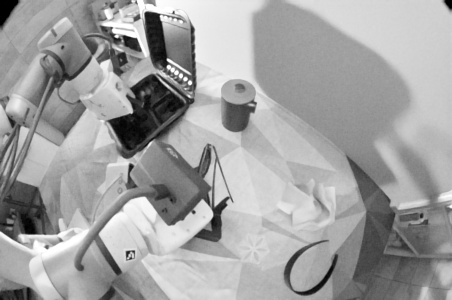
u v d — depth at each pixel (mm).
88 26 675
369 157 340
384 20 91
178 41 287
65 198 316
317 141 412
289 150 398
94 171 353
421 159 193
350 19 137
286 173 378
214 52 413
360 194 367
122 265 112
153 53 357
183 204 117
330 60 234
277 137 408
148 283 275
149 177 126
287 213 347
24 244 82
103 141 383
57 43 75
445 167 128
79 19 532
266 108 437
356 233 331
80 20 550
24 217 731
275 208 350
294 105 407
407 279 423
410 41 79
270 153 393
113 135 344
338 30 170
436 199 174
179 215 119
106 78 199
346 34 166
